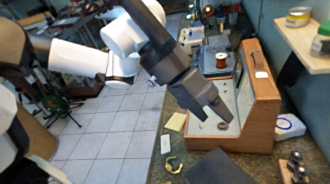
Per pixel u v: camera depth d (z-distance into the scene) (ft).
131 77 1.891
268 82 1.886
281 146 2.341
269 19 3.564
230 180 1.921
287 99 2.853
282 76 2.396
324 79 2.018
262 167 2.202
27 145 1.787
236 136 2.189
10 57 1.501
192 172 2.058
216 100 1.157
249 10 5.194
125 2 1.007
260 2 3.985
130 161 5.660
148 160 5.543
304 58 1.679
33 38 1.643
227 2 6.306
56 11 17.685
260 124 1.960
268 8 3.592
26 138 1.784
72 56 1.755
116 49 1.149
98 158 6.018
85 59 1.805
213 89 1.151
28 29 10.731
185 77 1.189
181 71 1.146
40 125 6.401
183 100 1.302
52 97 6.883
